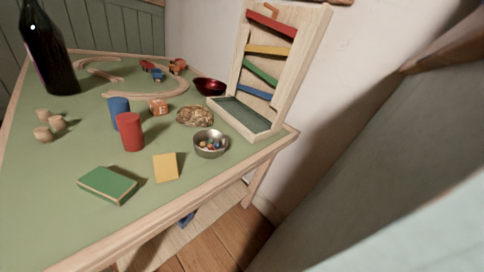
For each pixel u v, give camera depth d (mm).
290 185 669
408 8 306
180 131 401
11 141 245
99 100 421
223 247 656
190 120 423
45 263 145
